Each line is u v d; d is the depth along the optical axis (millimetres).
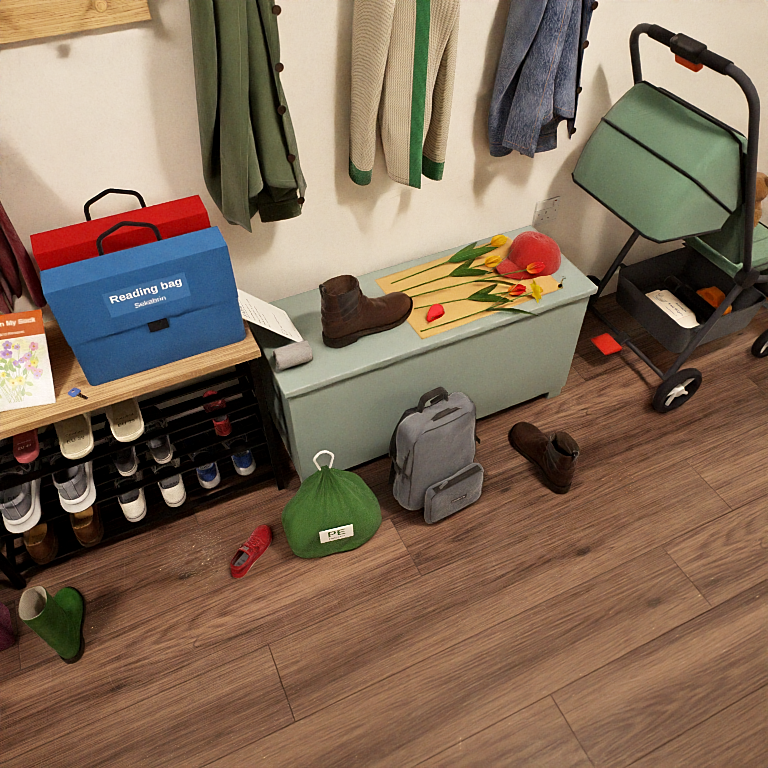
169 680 1566
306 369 1620
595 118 1902
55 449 1550
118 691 1551
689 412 2098
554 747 1459
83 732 1492
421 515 1858
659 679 1553
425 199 1837
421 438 1629
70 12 1190
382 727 1491
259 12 1230
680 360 2028
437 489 1704
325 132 1576
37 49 1221
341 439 1802
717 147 1508
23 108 1276
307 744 1470
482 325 1718
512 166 1891
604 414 2097
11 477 1655
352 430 1796
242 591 1714
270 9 1202
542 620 1652
